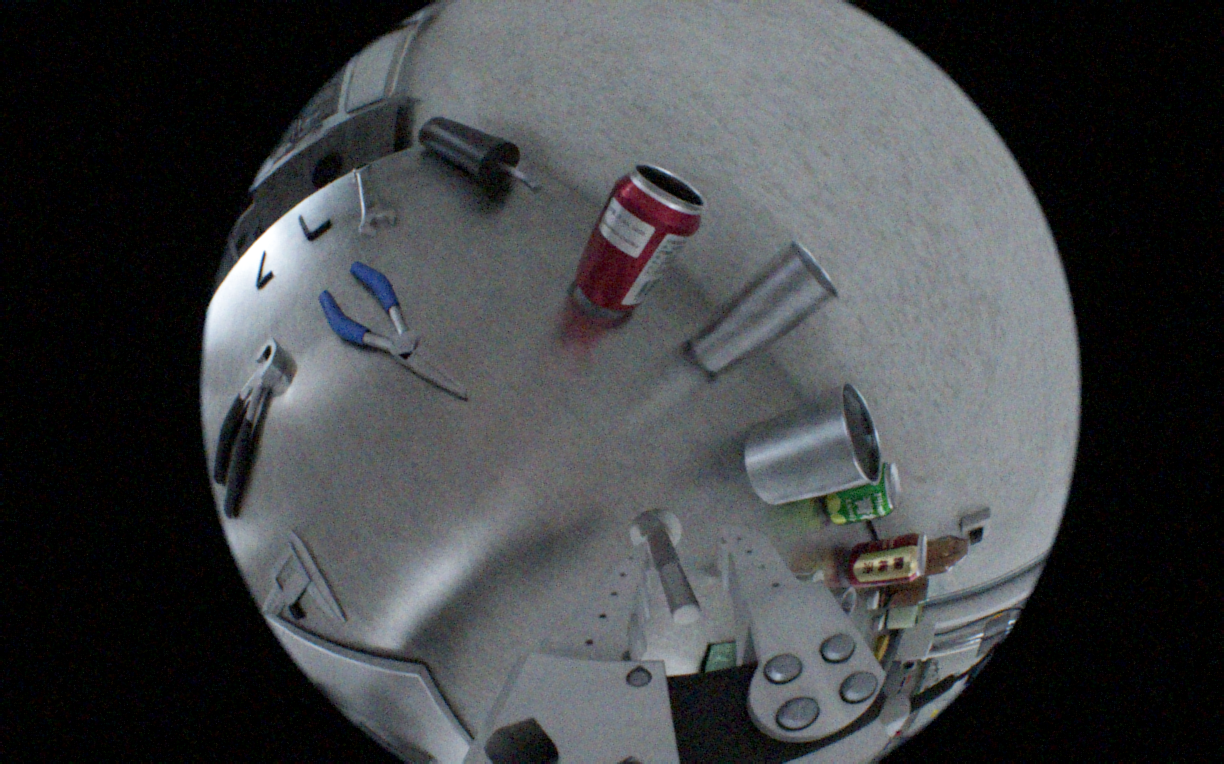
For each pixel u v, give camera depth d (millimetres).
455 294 167
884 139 103
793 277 150
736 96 158
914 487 312
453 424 137
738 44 98
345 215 124
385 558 84
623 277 184
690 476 197
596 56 160
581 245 248
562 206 264
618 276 183
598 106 226
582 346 201
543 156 316
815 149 162
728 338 208
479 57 159
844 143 137
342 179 121
